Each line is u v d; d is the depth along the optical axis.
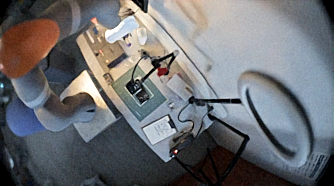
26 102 0.147
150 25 0.727
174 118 0.778
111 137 1.375
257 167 0.744
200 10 0.389
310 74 0.128
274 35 0.201
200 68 0.734
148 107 0.753
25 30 0.060
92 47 0.691
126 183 1.320
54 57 0.866
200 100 0.603
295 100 0.071
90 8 0.240
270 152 0.475
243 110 0.586
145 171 1.398
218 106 0.743
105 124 0.713
